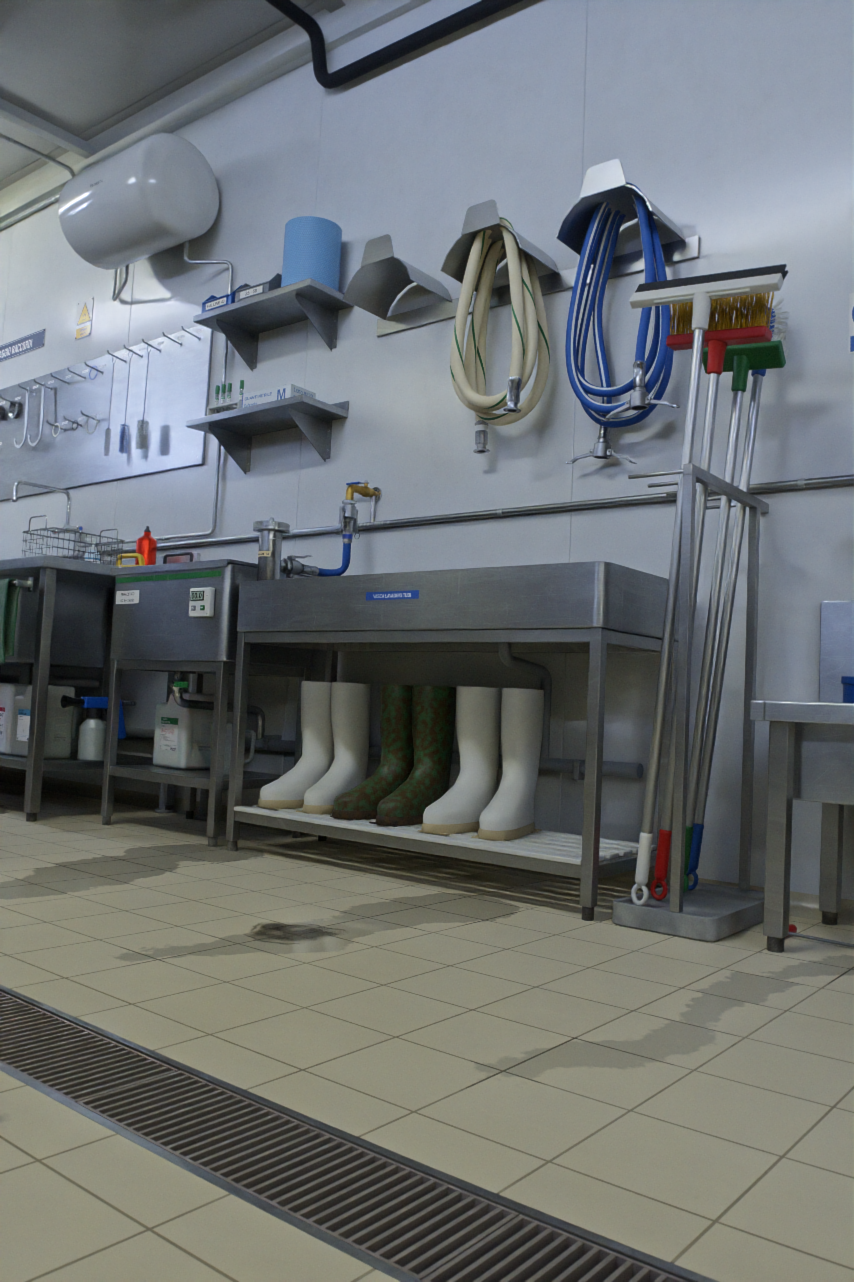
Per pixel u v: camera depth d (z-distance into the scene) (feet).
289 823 9.183
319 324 11.429
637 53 9.350
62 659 12.467
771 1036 4.731
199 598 10.052
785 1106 3.867
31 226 16.322
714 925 6.678
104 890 7.450
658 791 8.627
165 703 11.337
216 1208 2.900
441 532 10.358
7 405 16.170
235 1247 2.694
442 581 8.242
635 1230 2.883
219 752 9.895
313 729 10.045
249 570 10.173
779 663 8.063
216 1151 3.313
